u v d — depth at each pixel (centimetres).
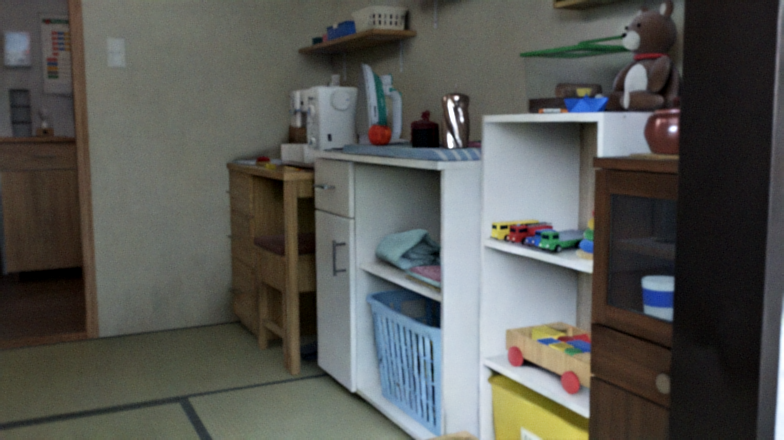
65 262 430.9
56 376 266.7
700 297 87.5
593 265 142.2
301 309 314.9
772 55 77.3
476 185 184.1
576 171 191.2
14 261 419.7
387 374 223.3
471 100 241.7
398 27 272.6
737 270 82.7
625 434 137.0
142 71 312.1
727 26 82.0
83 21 300.7
